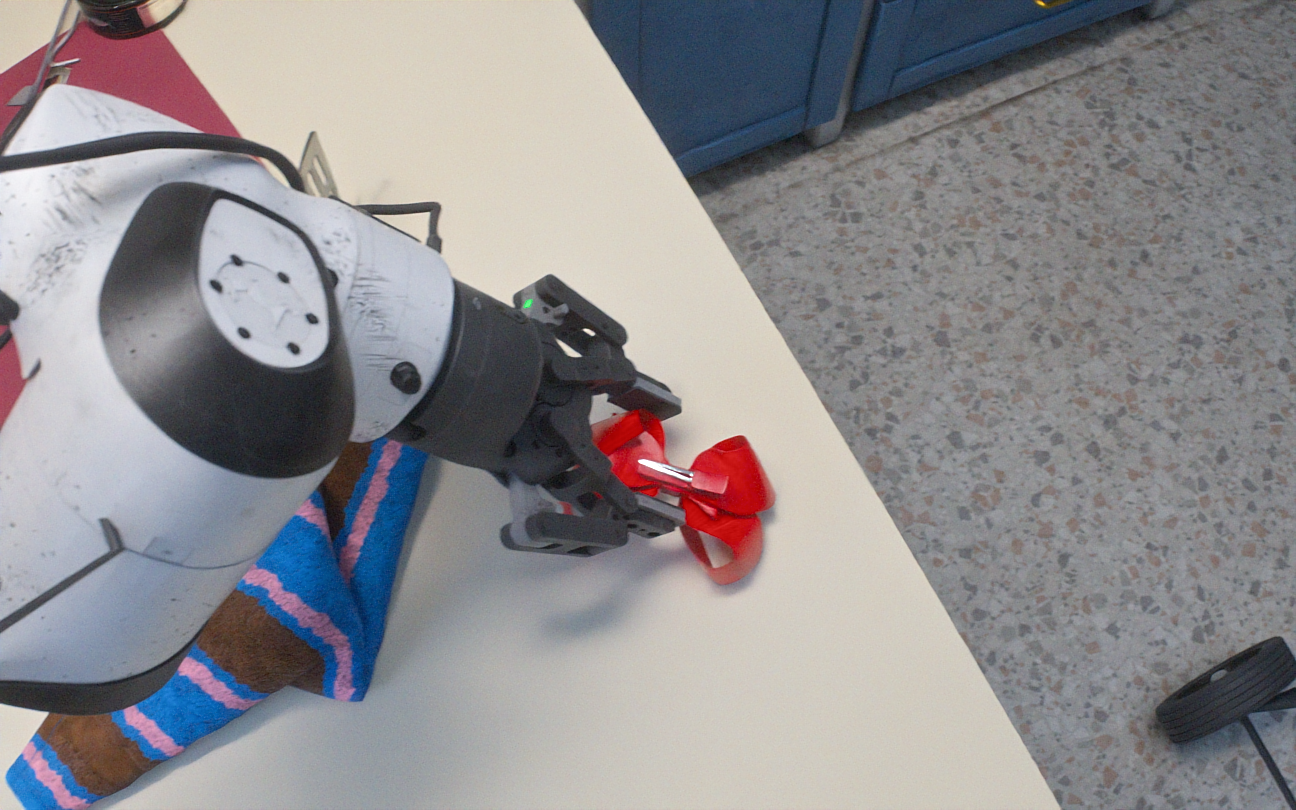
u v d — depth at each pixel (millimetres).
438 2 740
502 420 456
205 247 307
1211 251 1552
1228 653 1304
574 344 558
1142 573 1347
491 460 471
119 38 721
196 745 533
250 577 539
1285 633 1315
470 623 565
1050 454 1413
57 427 288
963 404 1439
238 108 700
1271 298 1522
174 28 729
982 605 1328
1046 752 1253
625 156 688
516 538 475
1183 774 1242
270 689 520
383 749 537
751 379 627
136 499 290
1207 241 1559
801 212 1557
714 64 1282
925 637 568
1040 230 1556
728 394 623
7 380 611
